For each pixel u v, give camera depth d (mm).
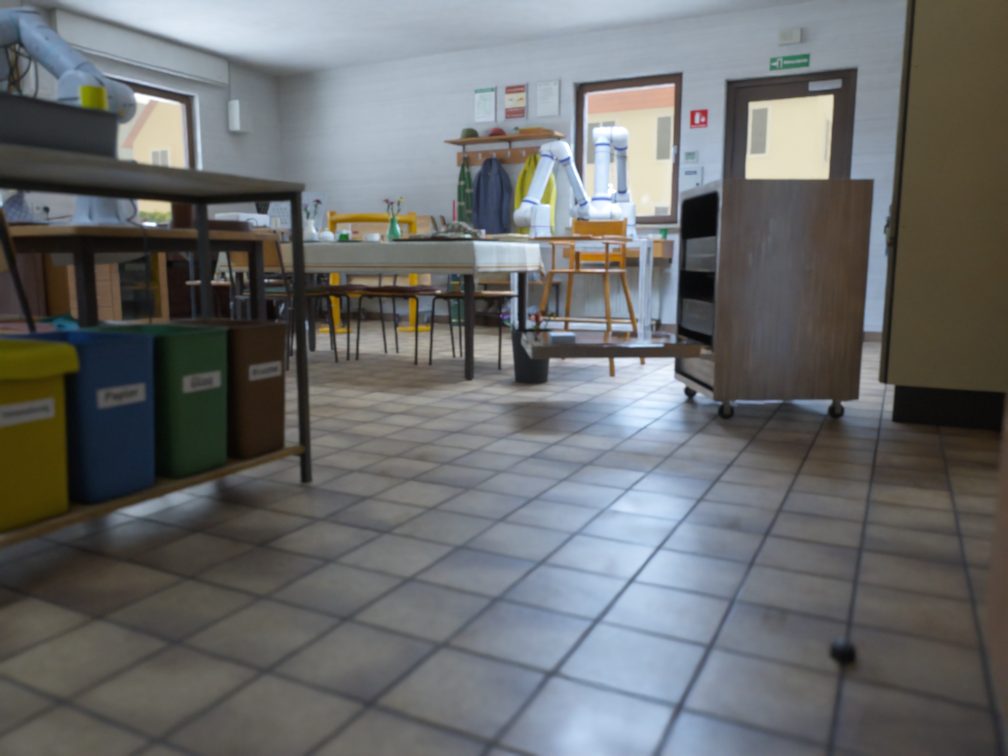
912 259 3018
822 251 3059
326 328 7043
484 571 1631
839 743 1051
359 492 2185
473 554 1725
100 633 1360
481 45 7332
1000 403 2949
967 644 1322
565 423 3106
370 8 6253
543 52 7144
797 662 1263
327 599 1496
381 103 8022
